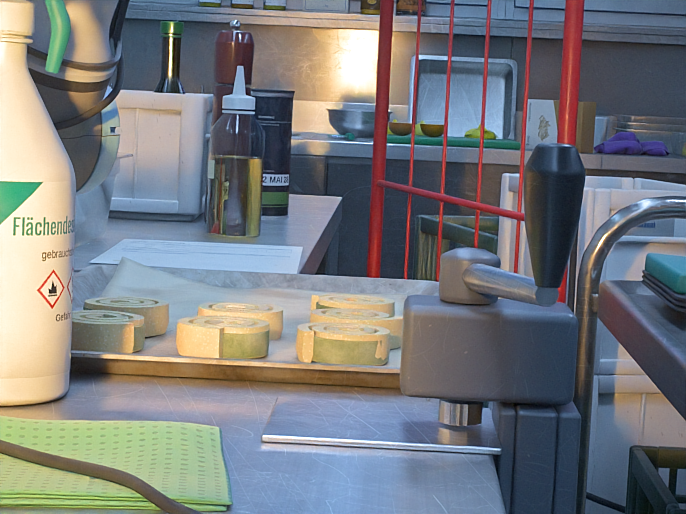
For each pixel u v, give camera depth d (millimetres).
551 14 5475
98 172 1186
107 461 860
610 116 5474
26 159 997
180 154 2355
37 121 1011
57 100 1126
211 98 2463
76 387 1083
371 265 2783
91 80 1132
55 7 1007
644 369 1524
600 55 5474
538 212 829
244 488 836
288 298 1542
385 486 855
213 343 1170
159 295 1509
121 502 787
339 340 1171
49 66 1012
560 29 5356
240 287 1623
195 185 2358
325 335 1177
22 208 994
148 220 2364
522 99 5497
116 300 1291
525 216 838
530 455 967
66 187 1017
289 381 1133
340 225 4898
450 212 4884
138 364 1128
